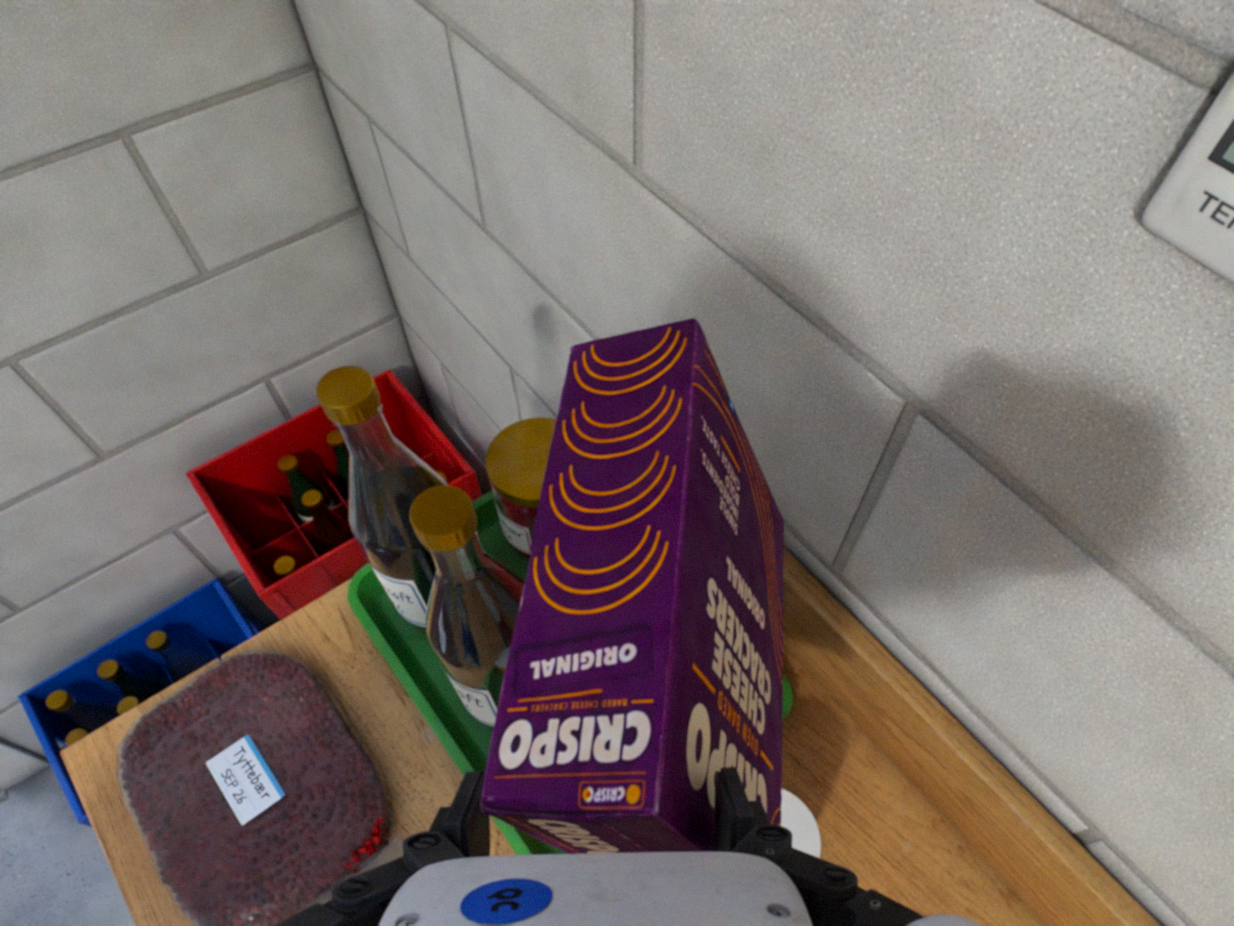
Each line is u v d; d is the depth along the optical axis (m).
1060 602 0.427
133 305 0.999
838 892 0.210
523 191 0.673
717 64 0.410
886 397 0.449
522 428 0.670
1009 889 0.611
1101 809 0.498
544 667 0.268
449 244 0.898
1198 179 0.244
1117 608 0.396
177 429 1.167
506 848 0.615
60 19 0.757
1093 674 0.437
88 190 0.874
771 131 0.406
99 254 0.928
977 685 0.535
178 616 1.392
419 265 1.037
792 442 0.554
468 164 0.735
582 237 0.634
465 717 0.663
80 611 1.293
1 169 0.811
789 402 0.530
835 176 0.389
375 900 0.206
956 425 0.417
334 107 0.960
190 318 1.058
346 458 1.297
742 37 0.387
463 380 1.179
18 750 1.412
